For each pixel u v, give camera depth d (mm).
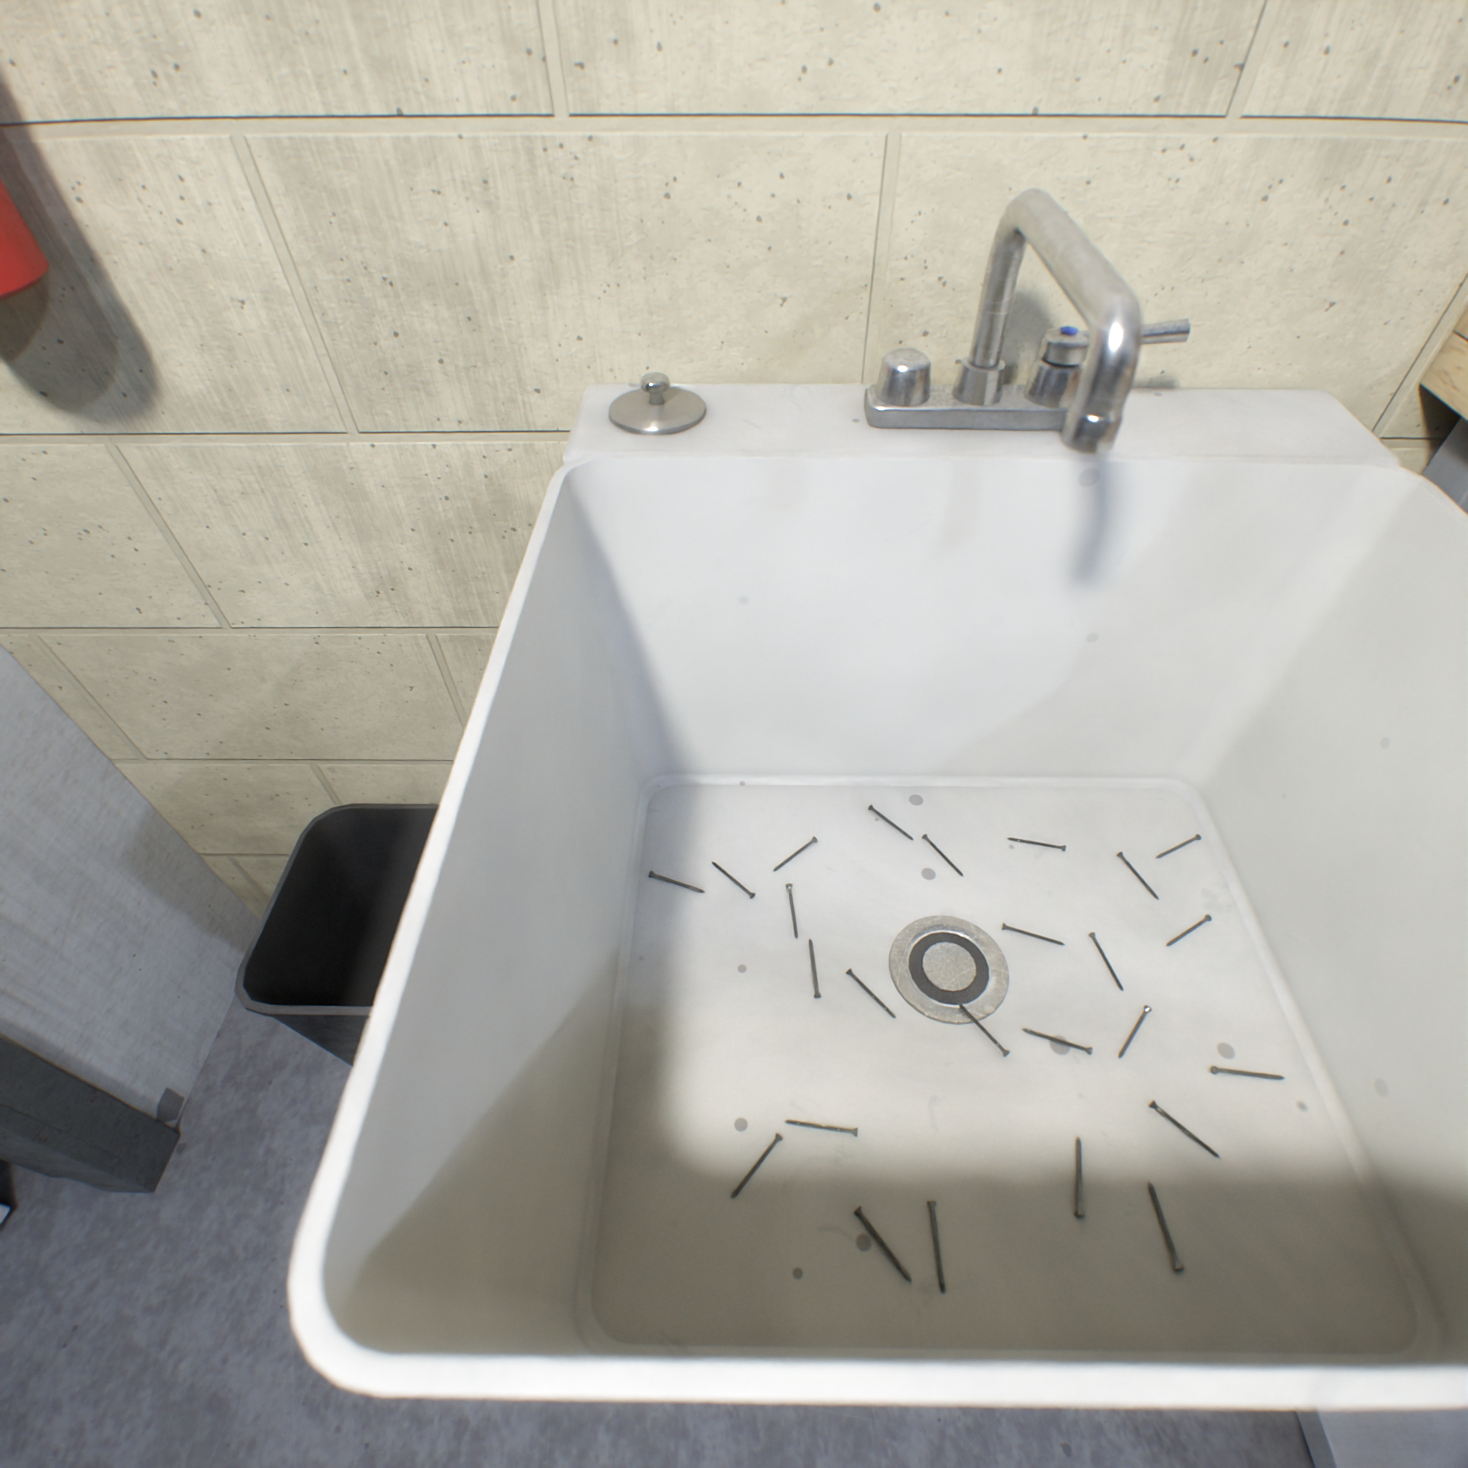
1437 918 477
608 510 547
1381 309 555
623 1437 851
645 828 705
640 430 537
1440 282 541
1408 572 508
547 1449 844
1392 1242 492
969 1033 582
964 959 617
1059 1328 465
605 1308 472
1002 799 725
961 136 484
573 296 557
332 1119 1065
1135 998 599
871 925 641
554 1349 389
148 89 470
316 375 600
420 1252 285
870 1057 571
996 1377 207
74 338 580
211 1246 968
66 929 888
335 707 875
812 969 613
